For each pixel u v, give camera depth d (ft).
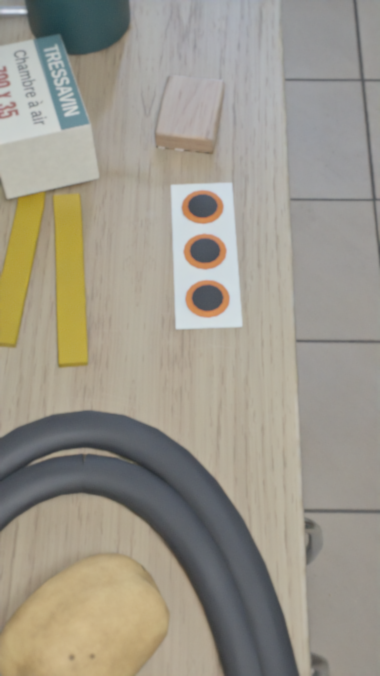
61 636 1.372
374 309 3.760
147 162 2.000
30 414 1.716
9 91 1.894
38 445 1.630
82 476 1.599
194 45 2.167
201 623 1.533
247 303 1.828
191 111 2.007
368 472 3.425
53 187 1.909
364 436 3.494
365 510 3.355
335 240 3.924
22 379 1.751
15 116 1.847
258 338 1.790
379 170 4.103
